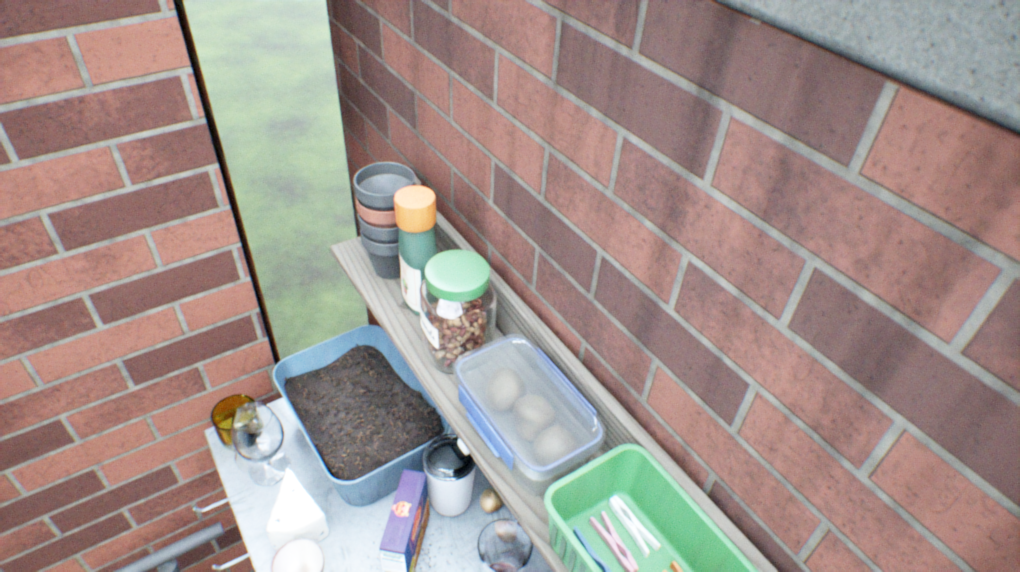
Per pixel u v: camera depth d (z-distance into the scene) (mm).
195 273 1072
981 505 455
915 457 487
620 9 589
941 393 453
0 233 873
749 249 557
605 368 822
